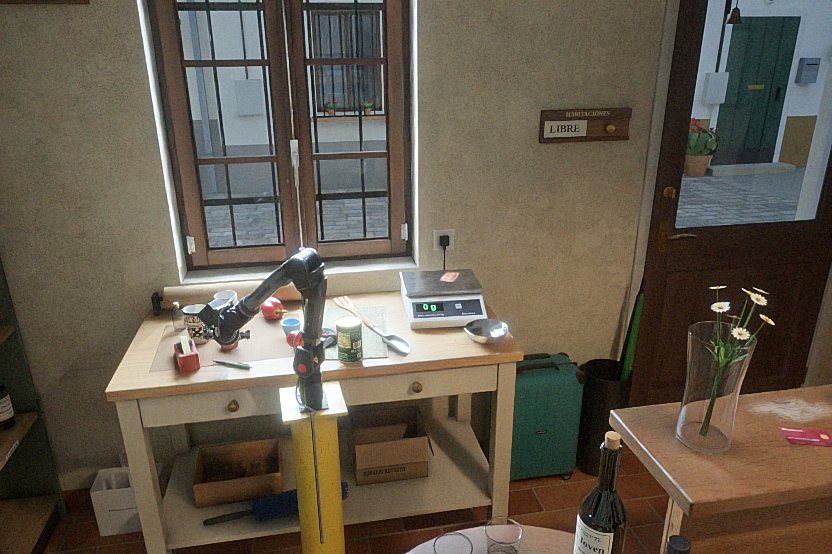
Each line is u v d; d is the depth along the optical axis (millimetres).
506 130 2303
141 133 2076
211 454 2323
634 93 2340
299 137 2263
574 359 2719
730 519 1082
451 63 2180
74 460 2457
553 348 2678
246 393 1848
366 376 1901
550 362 2497
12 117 1991
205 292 2221
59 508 2461
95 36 1953
